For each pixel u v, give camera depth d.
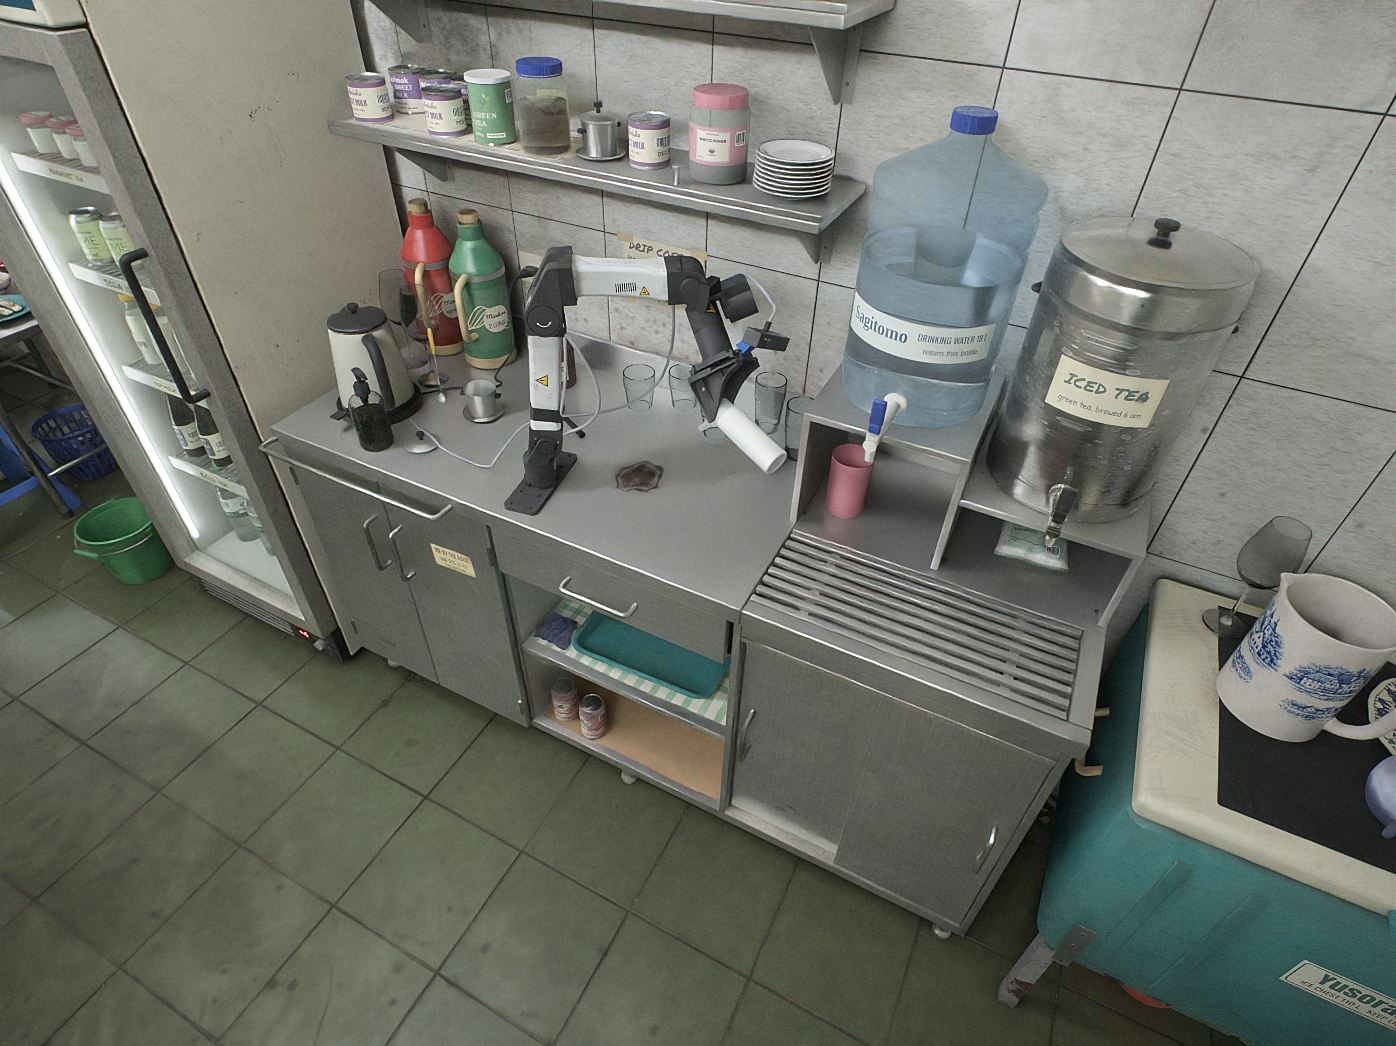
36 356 3.246
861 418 1.330
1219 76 1.086
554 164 1.380
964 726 1.275
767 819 1.795
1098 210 1.248
